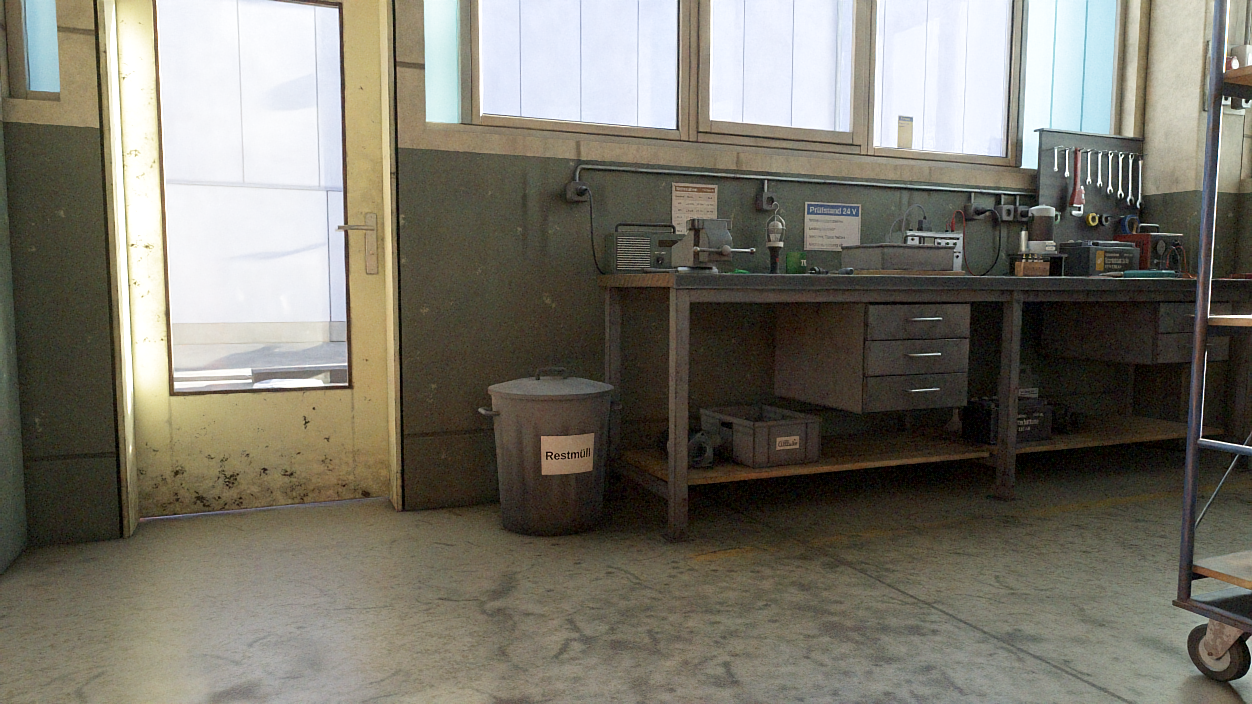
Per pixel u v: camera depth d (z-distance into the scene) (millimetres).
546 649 1969
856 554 2680
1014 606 2248
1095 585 2410
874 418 3981
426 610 2202
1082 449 4442
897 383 3111
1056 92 4386
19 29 2661
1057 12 4344
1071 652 1966
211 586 2370
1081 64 4437
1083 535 2897
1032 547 2760
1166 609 2232
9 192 2620
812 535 2883
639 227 3441
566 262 3334
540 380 2949
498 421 2885
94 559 2597
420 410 3161
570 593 2329
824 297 2977
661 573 2494
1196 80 4242
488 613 2184
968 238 4111
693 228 2760
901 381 3117
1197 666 1855
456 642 2006
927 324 3142
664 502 3314
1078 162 4196
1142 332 3690
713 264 2802
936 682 1814
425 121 3082
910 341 3118
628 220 3420
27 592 2317
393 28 3073
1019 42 4224
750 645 1996
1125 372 4454
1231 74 1723
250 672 1846
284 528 2937
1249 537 2882
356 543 2770
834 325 3209
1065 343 4051
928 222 3712
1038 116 4352
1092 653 1961
